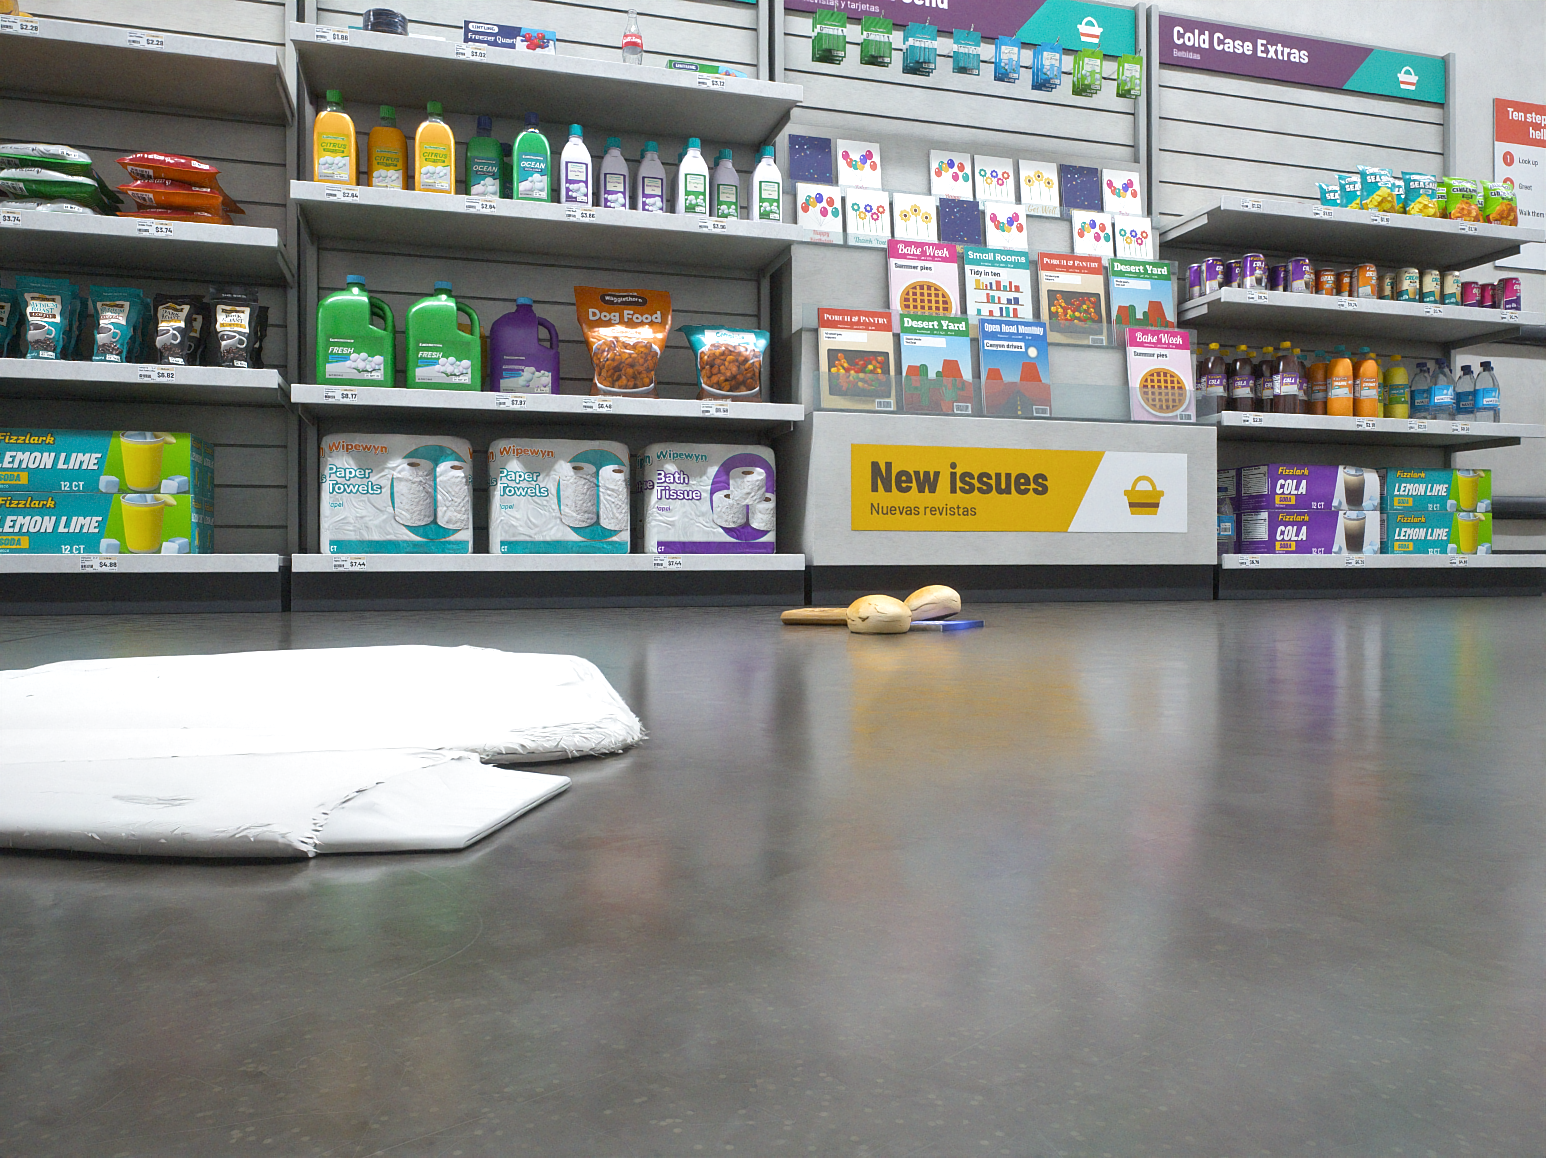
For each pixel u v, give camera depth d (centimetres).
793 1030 21.9
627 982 24.4
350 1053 20.9
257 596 240.8
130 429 262.8
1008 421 289.8
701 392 273.8
